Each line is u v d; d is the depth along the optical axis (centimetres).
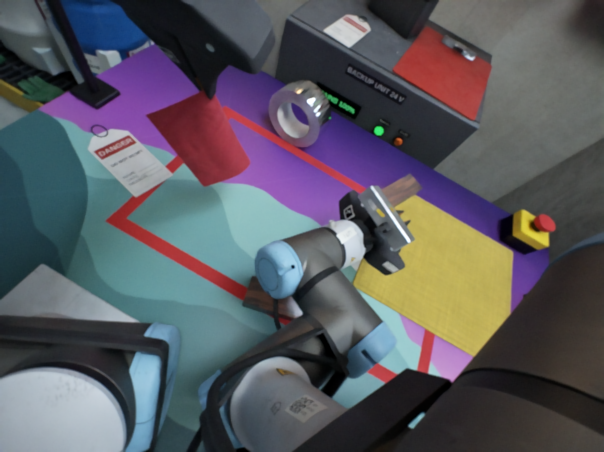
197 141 32.4
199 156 34.6
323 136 63.4
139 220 44.0
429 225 58.6
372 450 7.7
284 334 24.6
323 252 30.5
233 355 38.7
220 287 42.4
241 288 43.1
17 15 104.1
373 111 70.0
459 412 6.7
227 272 43.7
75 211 42.2
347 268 49.4
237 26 16.1
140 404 18.0
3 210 39.7
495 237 62.5
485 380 7.3
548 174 99.8
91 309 36.0
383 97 66.1
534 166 102.9
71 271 38.4
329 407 12.4
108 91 52.5
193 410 34.8
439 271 53.7
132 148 49.4
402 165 65.7
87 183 44.6
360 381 41.3
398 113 67.4
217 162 36.5
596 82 78.1
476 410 6.5
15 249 37.9
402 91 63.0
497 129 99.1
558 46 76.1
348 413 9.6
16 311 34.0
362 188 59.1
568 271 9.9
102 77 55.2
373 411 9.2
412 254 54.0
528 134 95.8
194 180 49.8
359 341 24.6
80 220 41.7
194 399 35.3
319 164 59.1
